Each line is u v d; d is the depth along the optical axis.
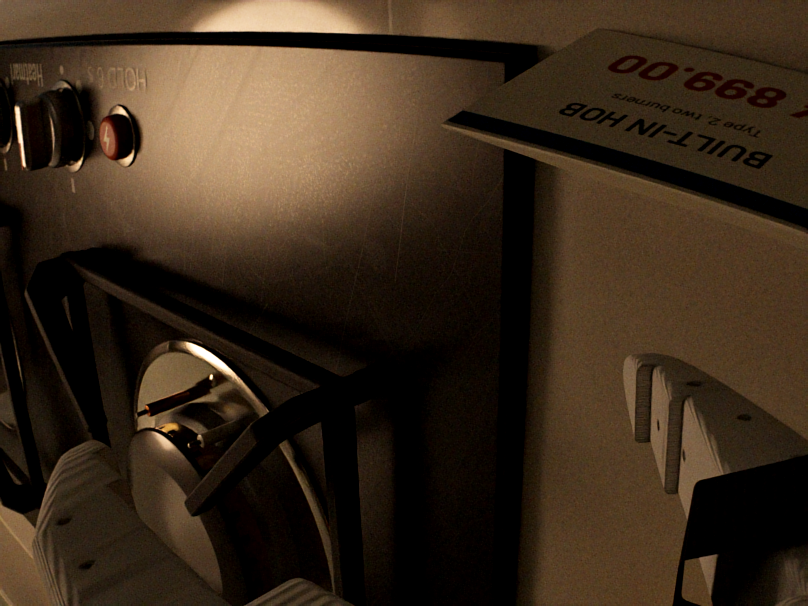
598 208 0.236
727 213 0.160
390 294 0.297
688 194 0.154
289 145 0.310
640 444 0.252
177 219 0.386
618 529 0.269
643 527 0.261
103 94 0.403
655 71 0.190
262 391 0.379
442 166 0.261
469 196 0.257
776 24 0.180
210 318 0.362
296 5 0.295
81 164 0.443
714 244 0.214
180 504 0.405
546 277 0.257
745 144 0.162
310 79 0.290
